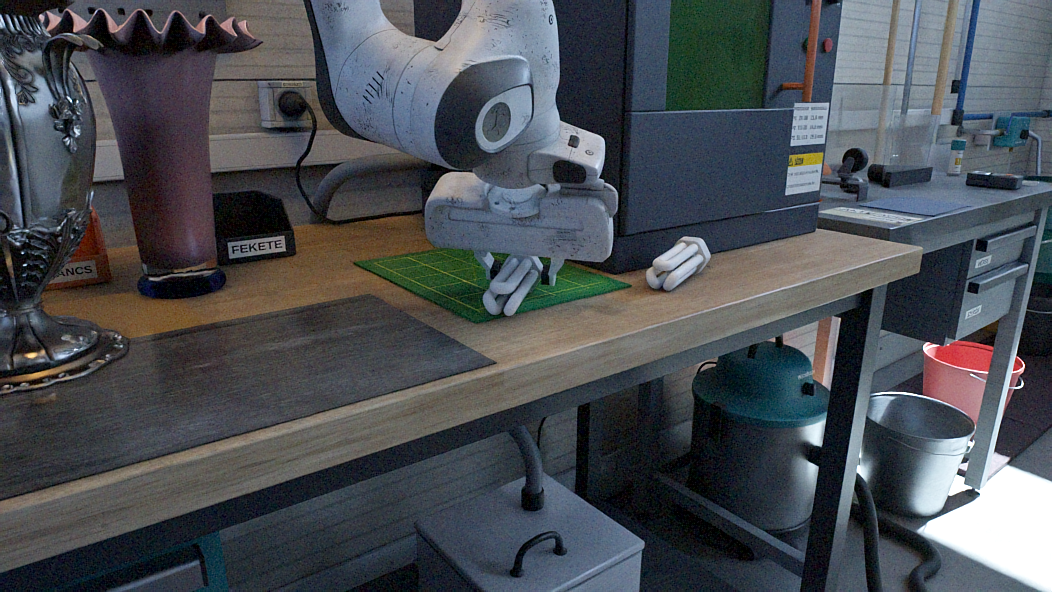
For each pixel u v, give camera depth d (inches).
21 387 21.12
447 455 63.09
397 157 42.10
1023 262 69.24
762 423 62.97
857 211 51.73
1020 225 67.18
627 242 34.29
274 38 45.69
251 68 45.29
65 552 17.84
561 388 24.98
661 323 27.56
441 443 24.53
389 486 59.99
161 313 28.59
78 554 18.05
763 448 63.98
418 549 43.48
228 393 21.05
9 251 20.60
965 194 60.71
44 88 20.02
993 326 129.65
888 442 72.48
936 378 87.59
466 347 24.79
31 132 19.77
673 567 57.13
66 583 18.44
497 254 38.01
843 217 49.64
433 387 21.68
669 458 74.72
